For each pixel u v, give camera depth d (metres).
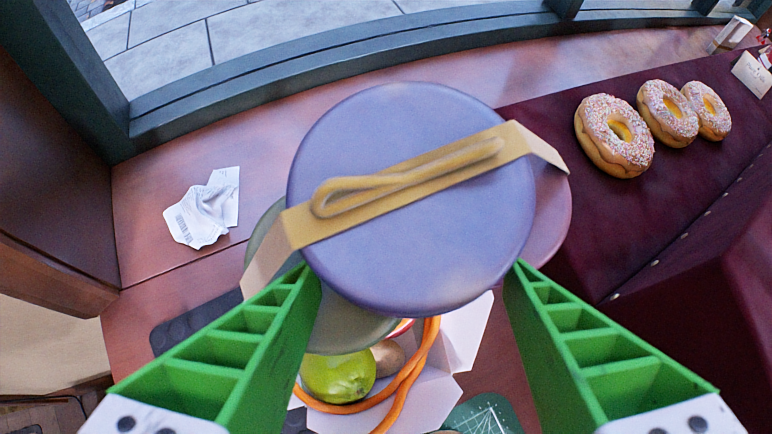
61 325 0.339
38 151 0.238
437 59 0.530
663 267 0.221
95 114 0.324
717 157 0.351
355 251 0.099
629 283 0.256
